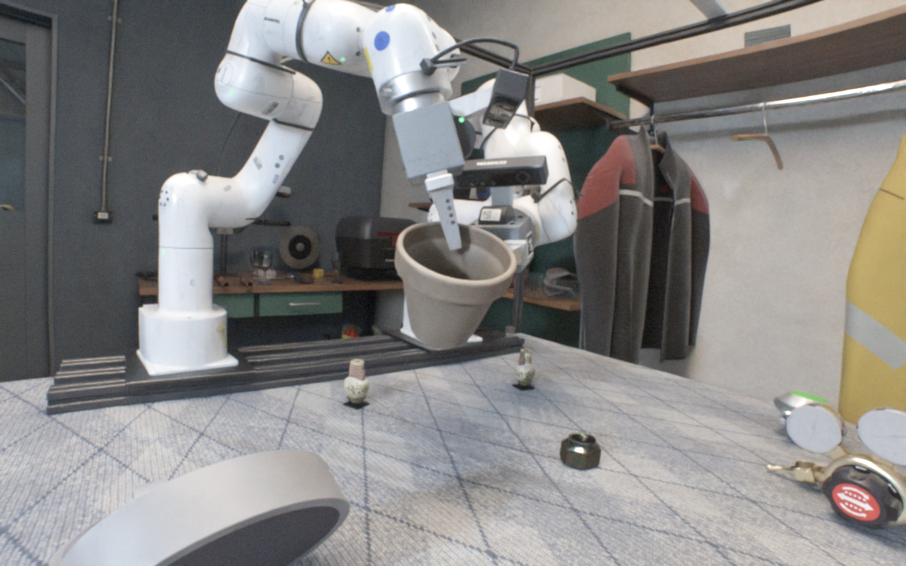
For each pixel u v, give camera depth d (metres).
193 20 2.338
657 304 1.464
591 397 0.717
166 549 0.190
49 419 0.482
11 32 1.961
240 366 0.648
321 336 3.036
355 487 0.422
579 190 1.866
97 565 0.187
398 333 0.950
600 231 1.135
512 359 0.933
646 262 1.228
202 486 0.217
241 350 0.752
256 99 0.555
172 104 2.332
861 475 0.377
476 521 0.379
